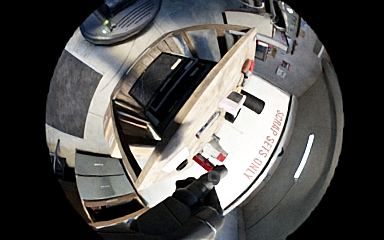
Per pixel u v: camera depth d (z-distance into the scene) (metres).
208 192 0.061
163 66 0.531
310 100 0.929
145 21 0.202
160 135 0.584
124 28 0.155
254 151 0.391
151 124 0.645
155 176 0.180
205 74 0.623
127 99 0.585
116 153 0.331
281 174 1.268
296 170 0.791
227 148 0.452
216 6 0.441
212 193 0.064
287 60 1.169
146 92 0.518
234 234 0.511
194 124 0.192
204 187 0.059
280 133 0.349
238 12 0.429
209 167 0.322
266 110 0.418
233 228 0.711
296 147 1.210
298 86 1.425
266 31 0.469
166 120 0.612
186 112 0.151
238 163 0.405
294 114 1.780
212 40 0.932
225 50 0.417
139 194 0.555
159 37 0.485
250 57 0.280
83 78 0.193
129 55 0.423
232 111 0.222
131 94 0.542
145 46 0.470
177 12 0.363
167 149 0.158
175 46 0.620
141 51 0.477
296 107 1.768
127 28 0.168
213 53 1.137
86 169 0.232
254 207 1.198
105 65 0.311
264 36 0.561
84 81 0.212
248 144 0.415
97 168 0.358
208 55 1.091
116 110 0.364
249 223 0.743
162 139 0.154
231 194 0.356
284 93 0.379
